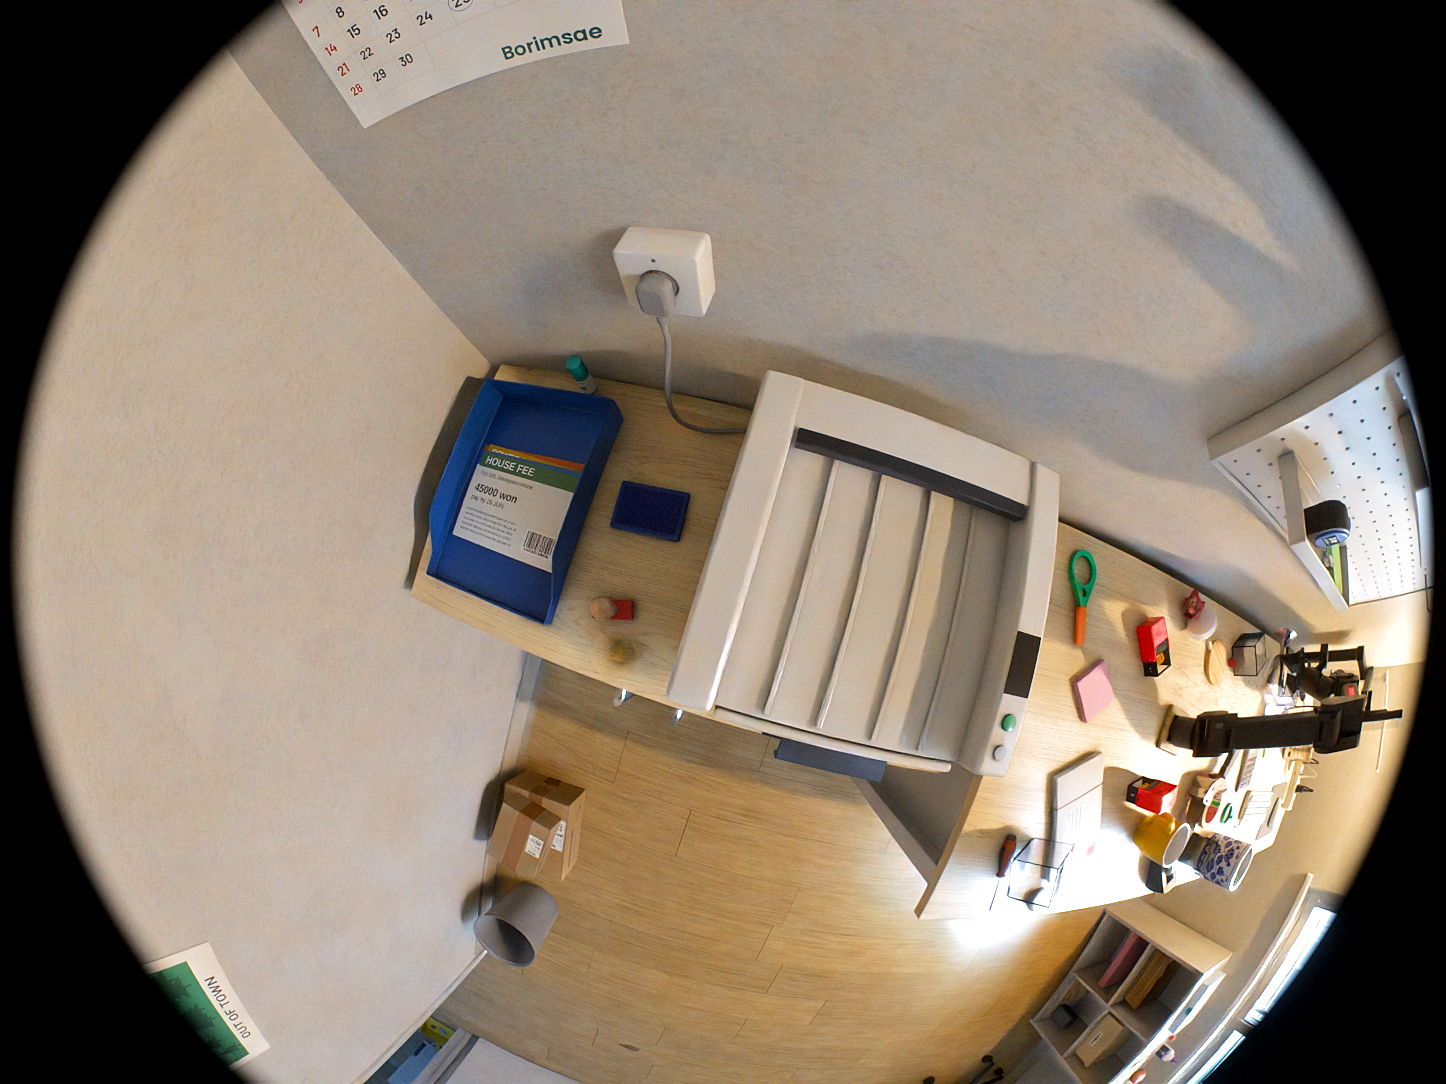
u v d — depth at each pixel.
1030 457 0.472
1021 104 0.105
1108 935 0.857
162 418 0.141
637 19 0.111
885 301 0.333
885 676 0.401
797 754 0.402
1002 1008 0.877
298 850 0.354
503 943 0.916
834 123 0.176
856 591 0.412
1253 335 0.116
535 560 0.593
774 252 0.318
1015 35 0.061
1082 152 0.111
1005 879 0.449
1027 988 0.889
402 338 0.465
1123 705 0.482
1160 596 0.506
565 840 1.030
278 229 0.190
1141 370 0.244
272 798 0.325
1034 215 0.179
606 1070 0.915
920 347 0.375
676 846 1.151
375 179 0.234
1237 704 0.438
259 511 0.312
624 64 0.150
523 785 1.087
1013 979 0.917
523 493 0.612
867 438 0.404
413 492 0.601
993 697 0.358
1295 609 0.325
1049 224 0.179
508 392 0.631
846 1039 0.930
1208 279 0.118
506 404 0.649
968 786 0.623
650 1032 0.981
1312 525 0.127
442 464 0.654
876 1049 0.898
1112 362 0.259
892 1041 0.903
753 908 1.097
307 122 0.115
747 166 0.232
